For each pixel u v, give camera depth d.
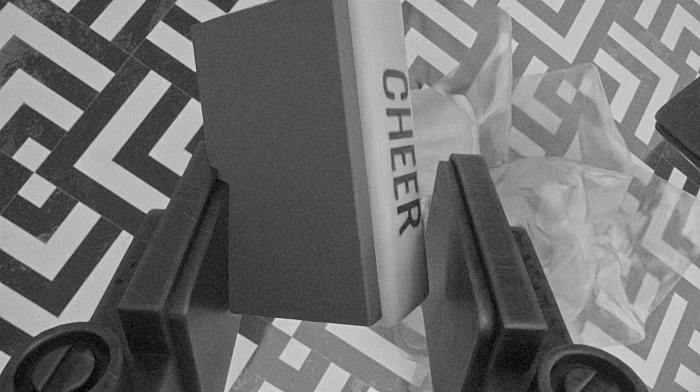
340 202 0.069
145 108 0.274
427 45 0.322
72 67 0.267
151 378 0.058
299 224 0.073
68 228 0.257
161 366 0.059
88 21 0.273
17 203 0.252
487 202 0.076
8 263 0.248
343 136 0.067
